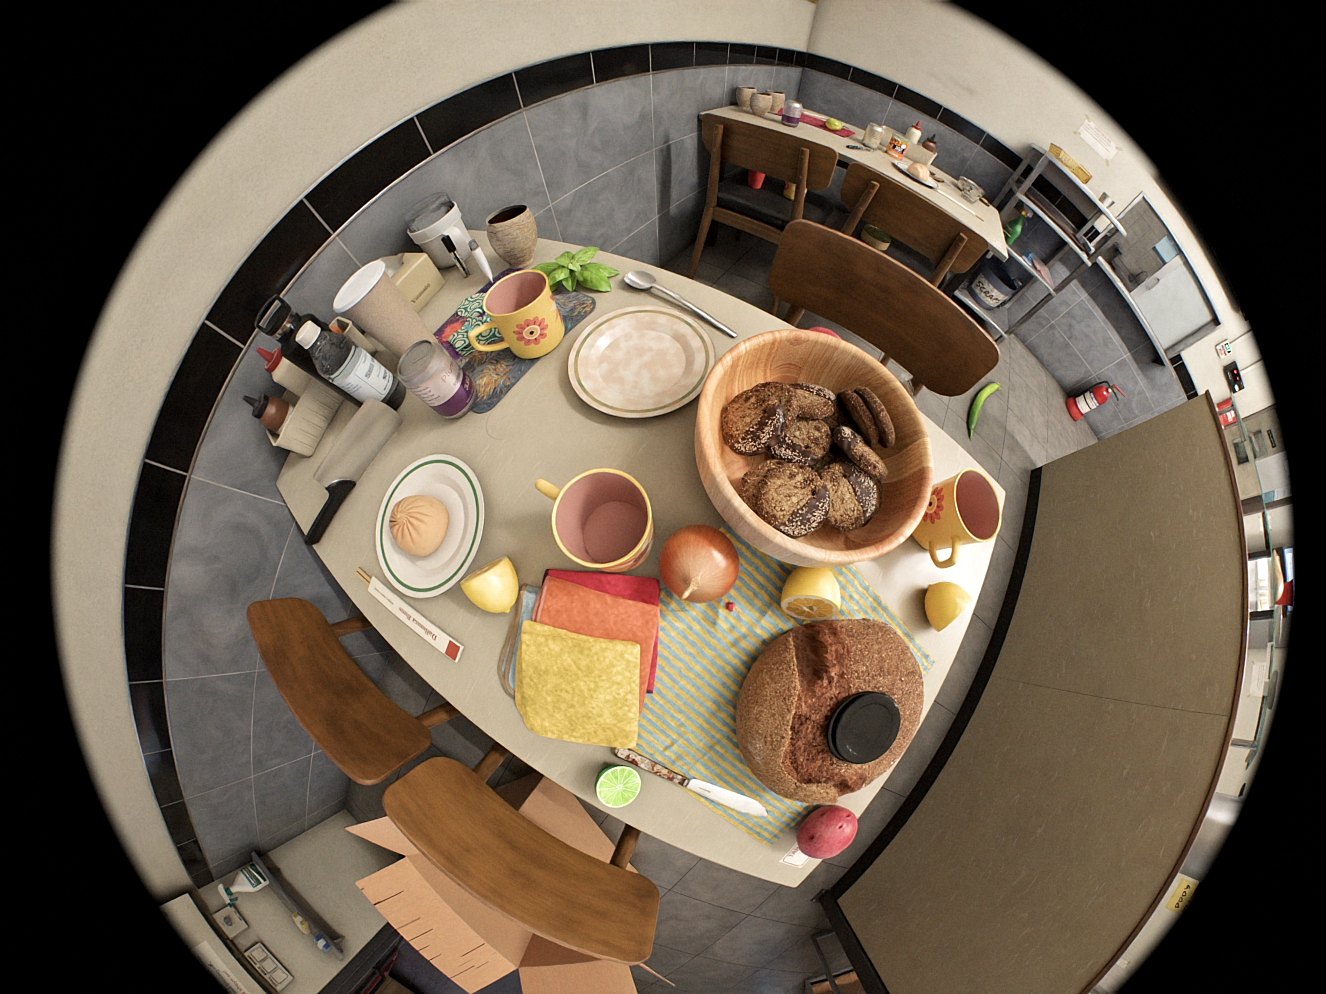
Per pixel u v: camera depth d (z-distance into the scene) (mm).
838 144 551
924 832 817
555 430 412
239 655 400
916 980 325
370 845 927
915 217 510
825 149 471
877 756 274
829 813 322
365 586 390
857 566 393
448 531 394
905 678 300
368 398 357
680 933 959
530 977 519
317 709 348
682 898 989
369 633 935
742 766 366
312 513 404
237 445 287
